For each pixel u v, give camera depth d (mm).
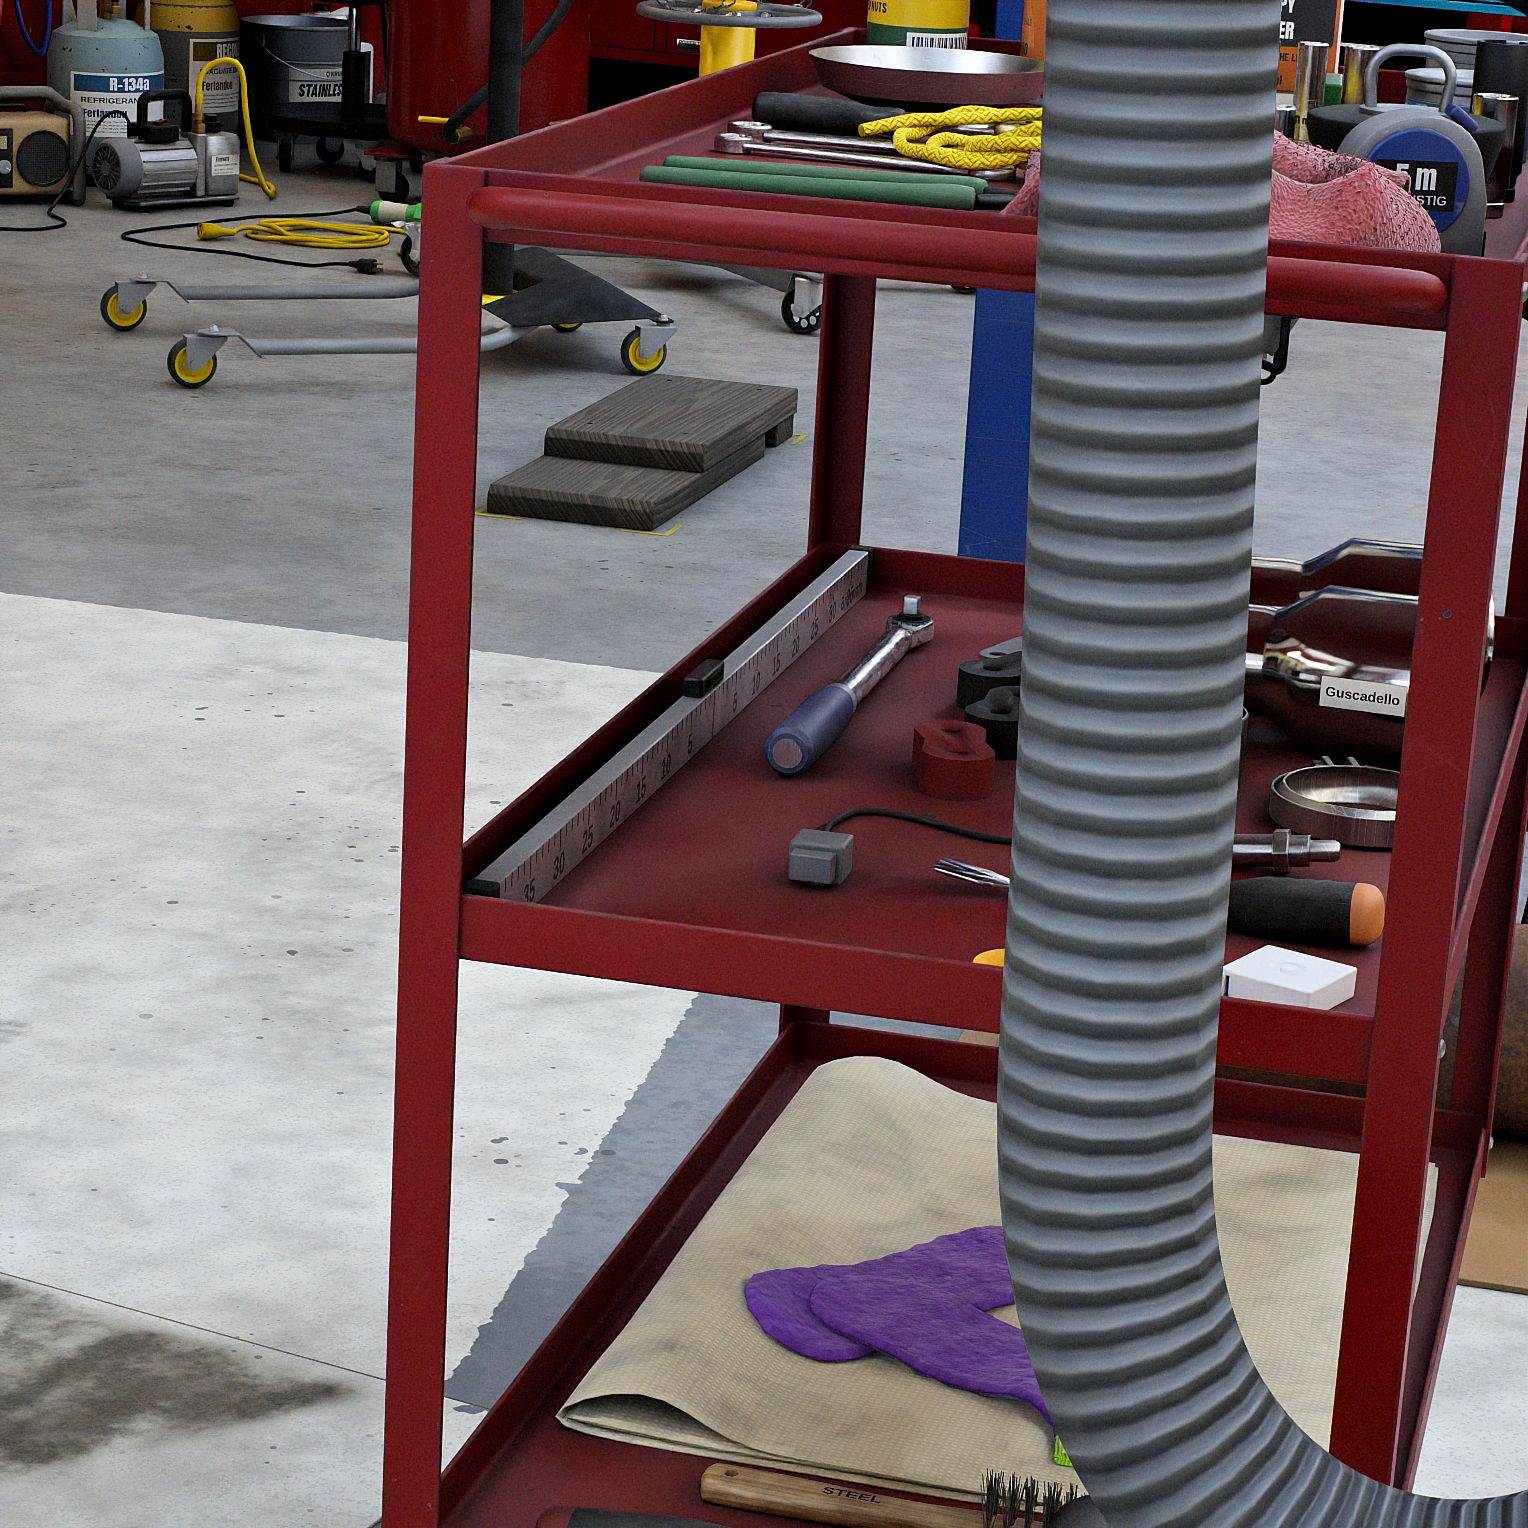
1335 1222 2491
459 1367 2595
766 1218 2391
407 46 7804
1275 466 5776
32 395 5778
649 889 1972
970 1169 2550
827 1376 2228
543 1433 2147
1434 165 1834
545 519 5147
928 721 2227
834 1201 2445
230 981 3313
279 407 5794
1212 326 1460
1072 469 1480
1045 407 1490
